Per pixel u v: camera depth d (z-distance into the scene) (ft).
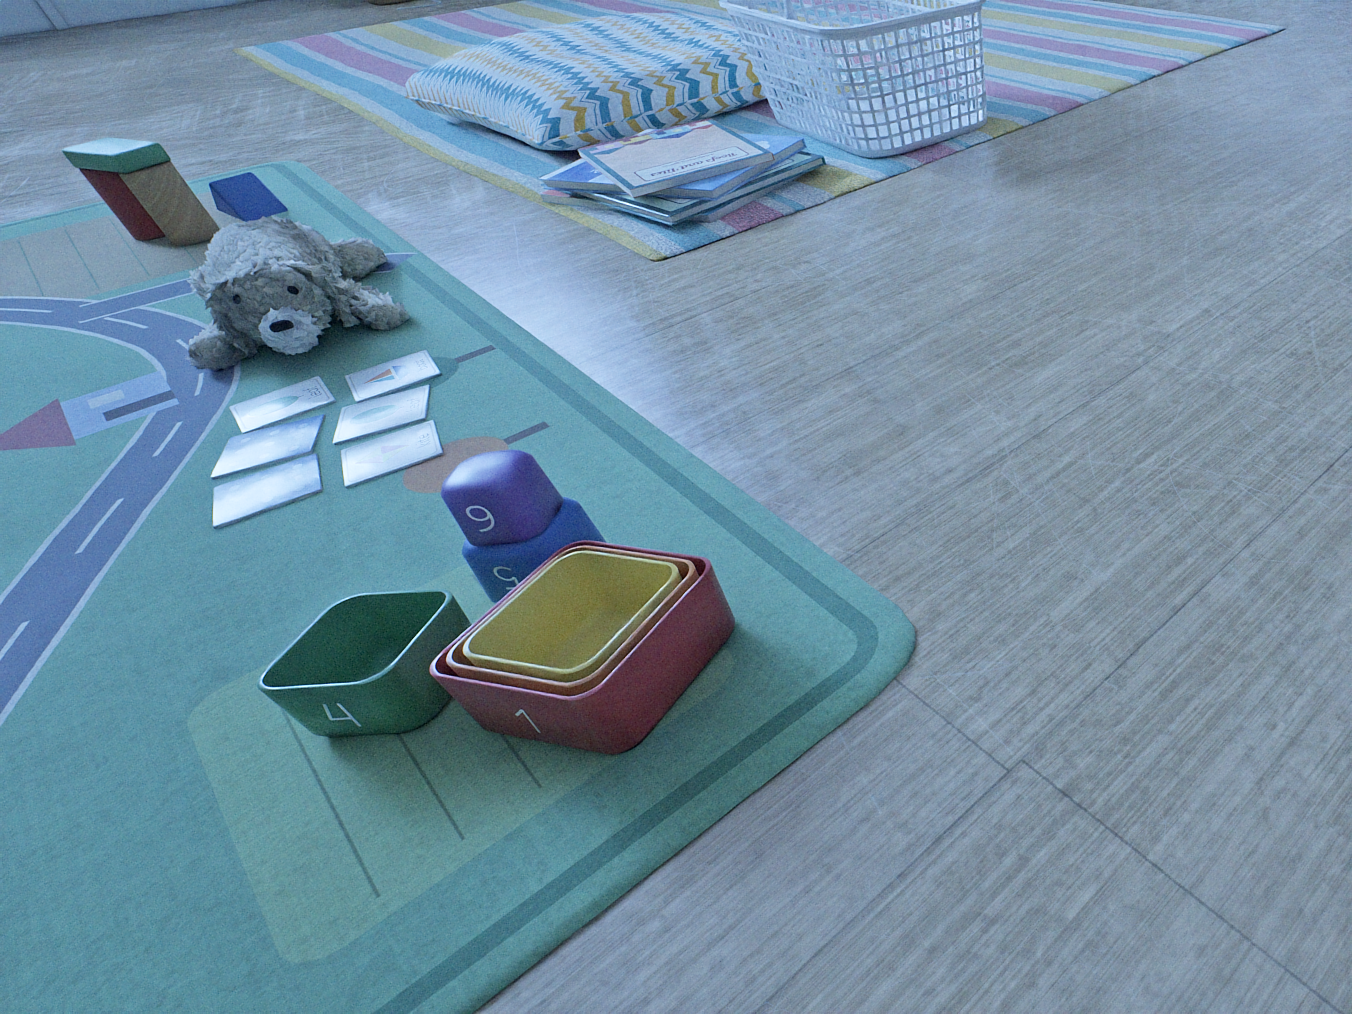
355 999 1.162
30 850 1.335
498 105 3.736
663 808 1.370
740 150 3.377
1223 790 1.393
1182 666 1.586
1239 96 4.337
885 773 1.427
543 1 6.506
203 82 4.932
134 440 2.178
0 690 1.575
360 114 4.364
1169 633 1.647
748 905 1.264
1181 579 1.757
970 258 2.940
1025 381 2.339
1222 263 2.875
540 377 2.374
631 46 4.166
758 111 4.238
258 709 1.532
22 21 6.025
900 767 1.435
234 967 1.196
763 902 1.267
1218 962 1.192
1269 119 4.044
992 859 1.311
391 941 1.220
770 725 1.487
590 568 1.597
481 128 4.107
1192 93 4.392
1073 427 2.170
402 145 3.988
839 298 2.732
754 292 2.774
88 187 3.639
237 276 2.369
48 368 2.462
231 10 6.561
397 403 2.273
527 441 2.143
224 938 1.227
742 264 2.937
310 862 1.311
